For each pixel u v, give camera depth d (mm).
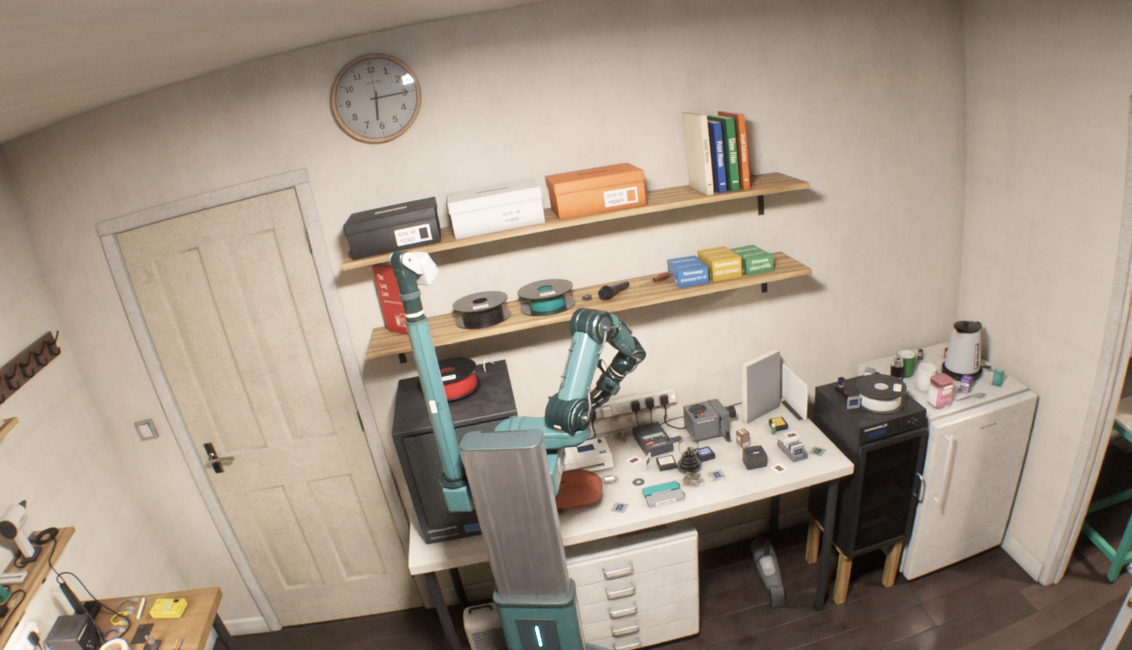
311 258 2276
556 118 2199
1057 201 1976
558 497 2168
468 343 2479
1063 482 2155
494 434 1598
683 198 2151
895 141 2376
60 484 2031
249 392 2440
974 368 2396
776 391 2612
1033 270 2183
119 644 1731
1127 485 2649
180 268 2220
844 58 2223
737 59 2187
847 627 2423
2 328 1854
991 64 2126
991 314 2491
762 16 2133
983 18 2083
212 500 2588
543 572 1689
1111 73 1567
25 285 2018
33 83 1041
